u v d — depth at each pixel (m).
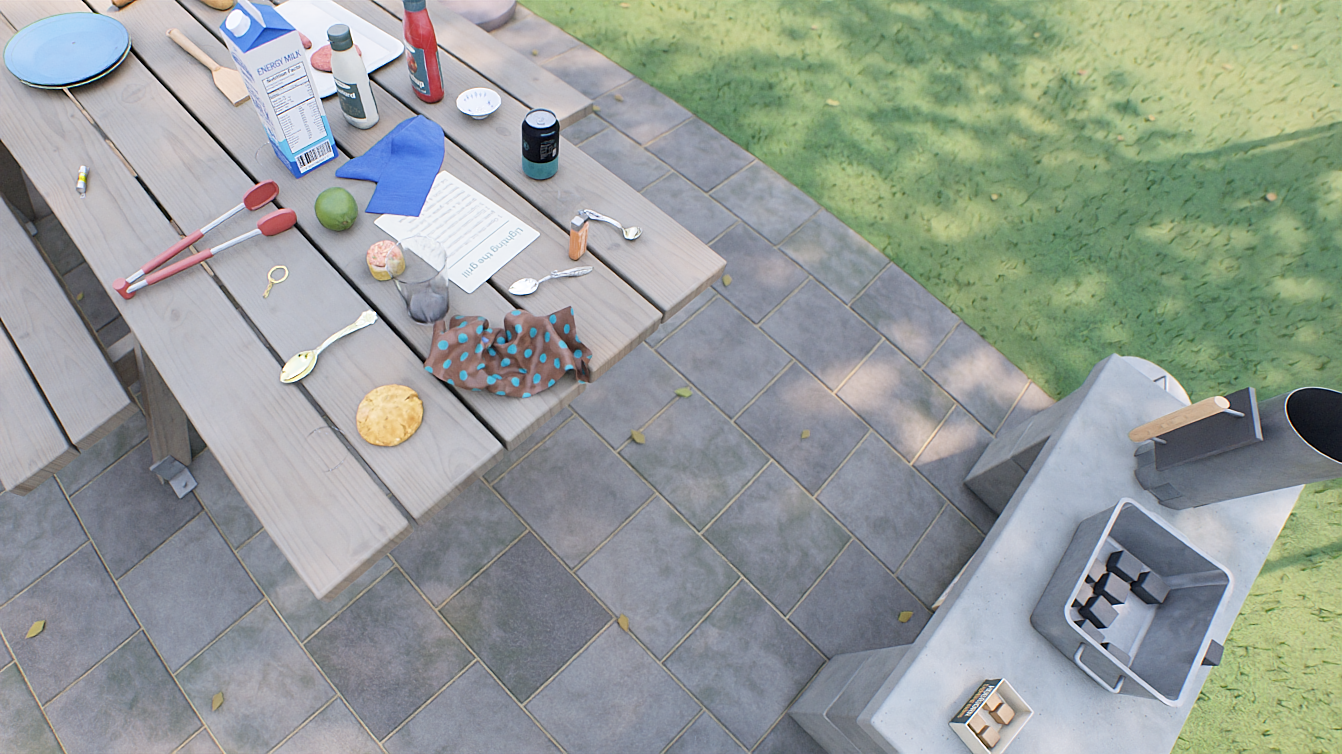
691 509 1.514
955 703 0.916
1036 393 1.711
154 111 0.971
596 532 1.480
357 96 0.896
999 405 1.684
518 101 1.449
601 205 0.913
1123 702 0.924
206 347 0.787
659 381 1.650
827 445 1.601
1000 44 2.457
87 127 0.951
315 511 0.707
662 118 2.075
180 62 1.027
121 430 1.517
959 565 1.485
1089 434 1.132
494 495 1.504
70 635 1.304
